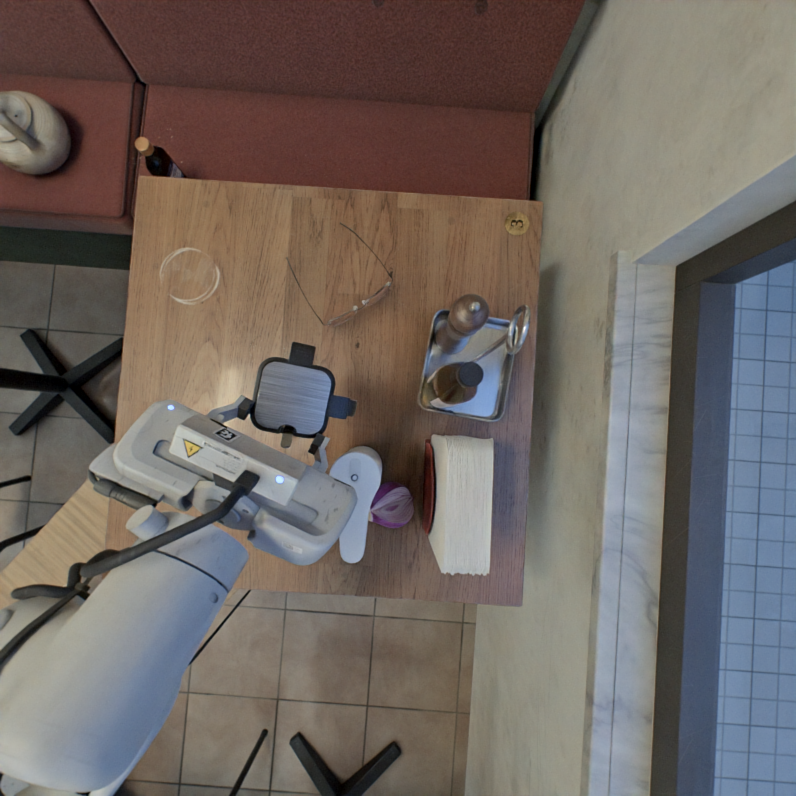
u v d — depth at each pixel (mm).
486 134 904
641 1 615
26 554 692
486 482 412
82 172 898
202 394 584
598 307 674
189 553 228
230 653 1303
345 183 899
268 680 1300
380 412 584
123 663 186
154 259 592
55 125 839
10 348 1339
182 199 595
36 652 190
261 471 241
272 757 1292
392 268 592
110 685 179
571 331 770
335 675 1301
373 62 816
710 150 452
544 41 751
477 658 1261
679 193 497
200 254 592
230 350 587
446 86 857
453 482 410
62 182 897
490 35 748
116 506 578
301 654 1303
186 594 217
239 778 1115
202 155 900
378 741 1294
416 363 587
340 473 454
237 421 583
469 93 869
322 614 1308
